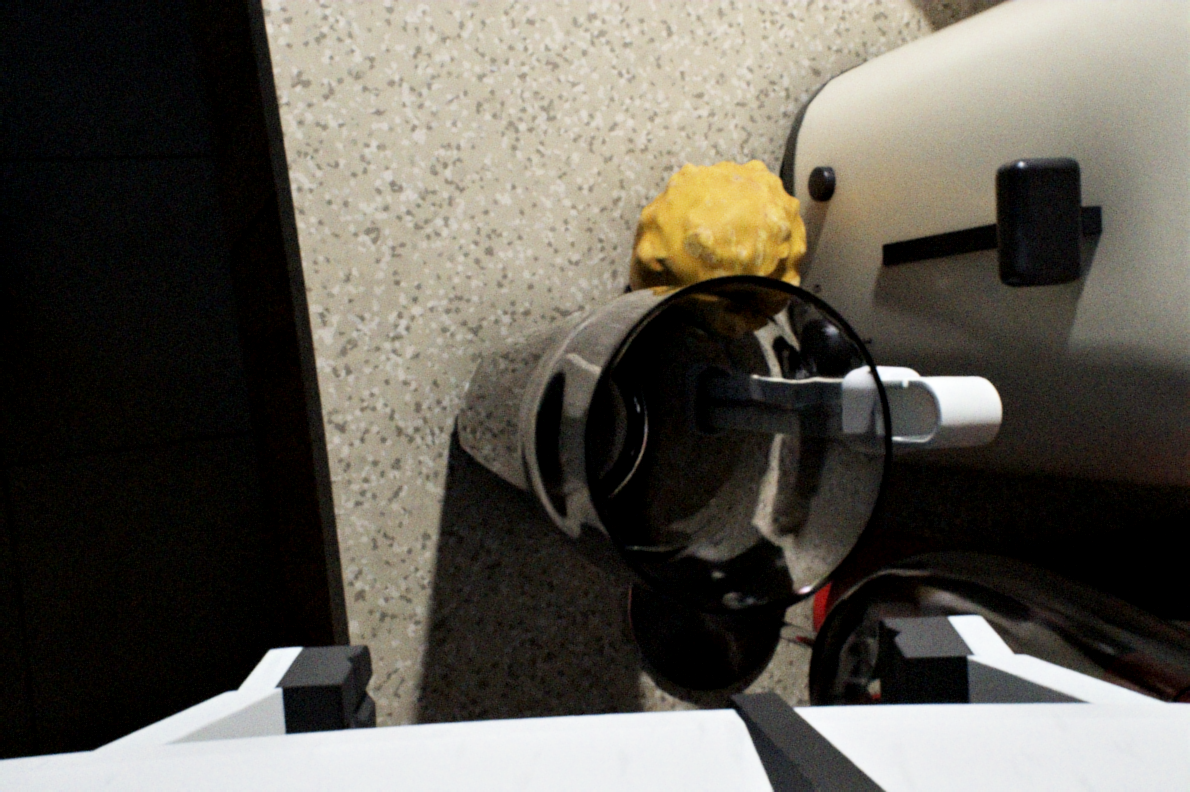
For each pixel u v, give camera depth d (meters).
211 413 1.253
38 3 1.199
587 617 0.437
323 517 0.432
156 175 1.235
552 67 0.431
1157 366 0.311
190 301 1.246
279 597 1.074
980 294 0.360
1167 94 0.304
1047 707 0.126
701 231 0.379
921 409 0.322
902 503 0.489
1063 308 0.332
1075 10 0.332
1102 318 0.321
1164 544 0.493
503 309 0.424
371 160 0.406
